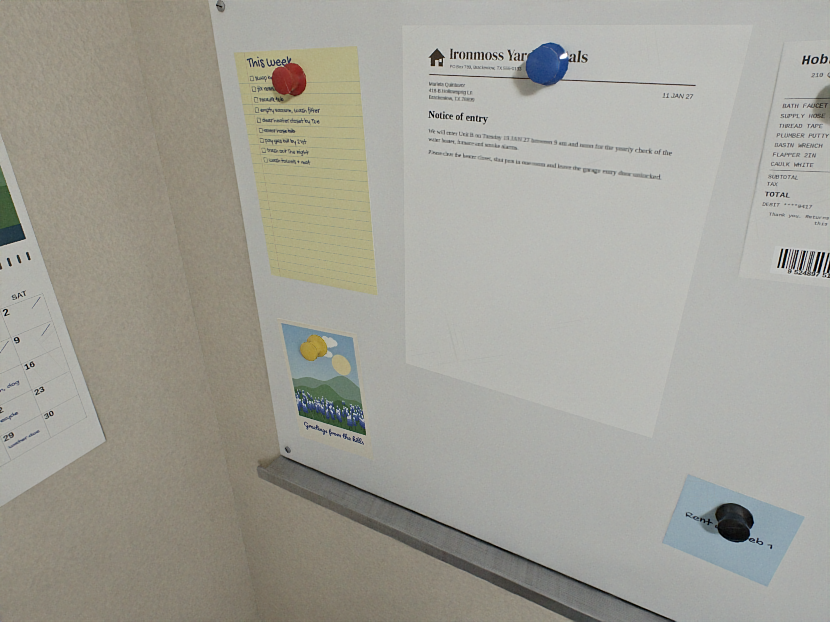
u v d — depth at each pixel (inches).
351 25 16.22
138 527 26.45
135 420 25.05
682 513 17.24
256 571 34.28
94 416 23.04
